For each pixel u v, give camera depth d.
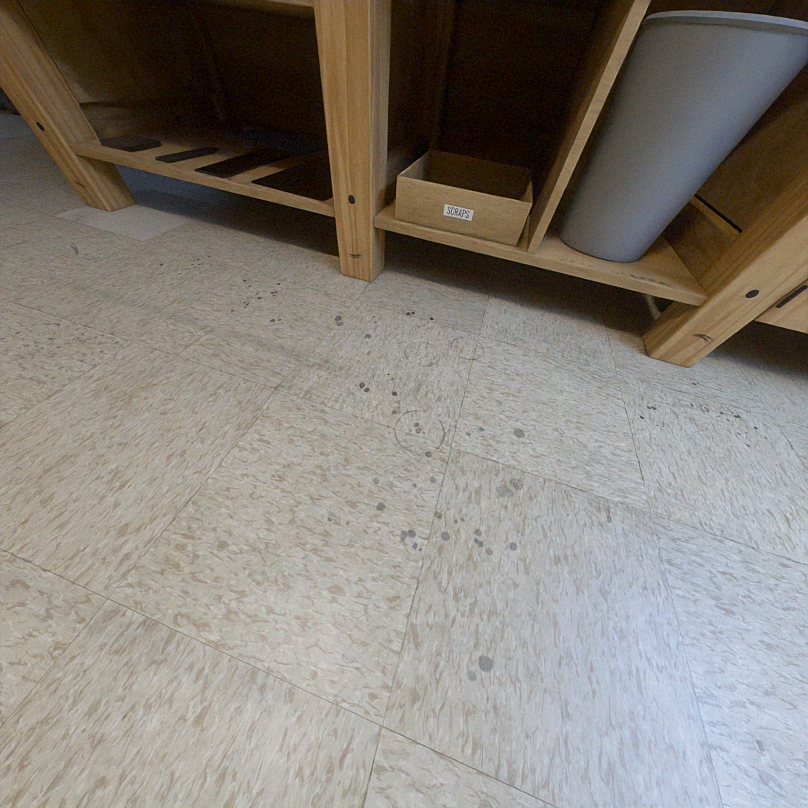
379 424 0.435
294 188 0.633
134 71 0.743
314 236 0.820
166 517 0.324
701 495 0.415
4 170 0.886
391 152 0.680
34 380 0.420
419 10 0.655
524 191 0.649
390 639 0.278
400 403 0.465
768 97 0.376
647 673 0.282
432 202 0.541
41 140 0.679
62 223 0.718
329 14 0.389
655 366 0.599
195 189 0.951
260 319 0.562
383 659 0.268
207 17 0.851
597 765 0.240
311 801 0.214
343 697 0.250
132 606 0.273
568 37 0.682
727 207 0.626
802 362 0.668
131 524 0.316
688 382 0.577
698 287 0.529
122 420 0.394
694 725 0.262
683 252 0.647
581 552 0.347
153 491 0.340
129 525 0.316
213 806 0.208
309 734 0.235
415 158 0.789
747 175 0.600
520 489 0.391
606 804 0.228
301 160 0.787
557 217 0.704
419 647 0.276
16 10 0.556
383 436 0.422
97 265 0.619
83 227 0.716
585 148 0.812
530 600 0.310
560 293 0.758
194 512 0.331
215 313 0.559
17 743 0.217
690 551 0.362
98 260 0.632
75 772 0.211
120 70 0.717
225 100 0.983
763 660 0.298
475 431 0.445
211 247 0.720
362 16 0.381
